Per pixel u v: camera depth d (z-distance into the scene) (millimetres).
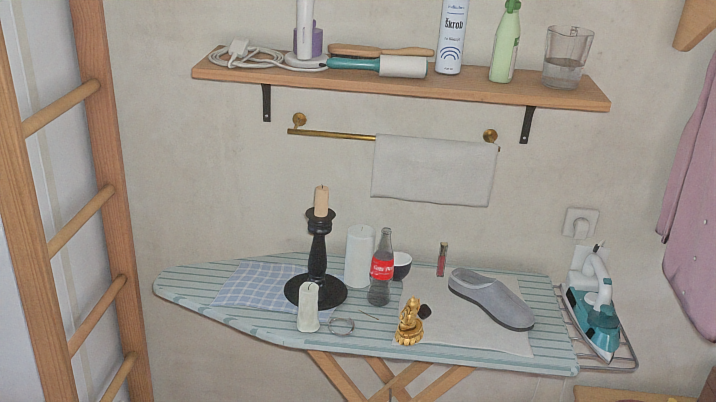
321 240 1493
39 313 1325
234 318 1483
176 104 1618
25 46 1263
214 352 2005
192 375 2060
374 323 1496
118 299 1778
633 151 1567
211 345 1992
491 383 1961
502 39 1336
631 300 1772
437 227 1719
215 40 1531
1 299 1494
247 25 1507
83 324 1540
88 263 1625
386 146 1506
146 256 1852
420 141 1504
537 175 1620
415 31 1478
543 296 1633
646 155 1569
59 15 1381
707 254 1328
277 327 1462
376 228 1737
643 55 1457
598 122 1541
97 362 1733
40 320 1334
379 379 1995
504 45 1339
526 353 1430
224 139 1652
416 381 1985
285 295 1548
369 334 1459
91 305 1664
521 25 1450
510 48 1339
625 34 1438
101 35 1423
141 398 1956
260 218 1756
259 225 1767
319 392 2045
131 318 1807
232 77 1351
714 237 1306
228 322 1487
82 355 1635
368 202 1702
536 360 1412
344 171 1665
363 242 1552
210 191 1730
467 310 1561
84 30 1420
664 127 1532
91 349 1688
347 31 1492
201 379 2065
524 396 1974
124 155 1701
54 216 1434
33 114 1253
